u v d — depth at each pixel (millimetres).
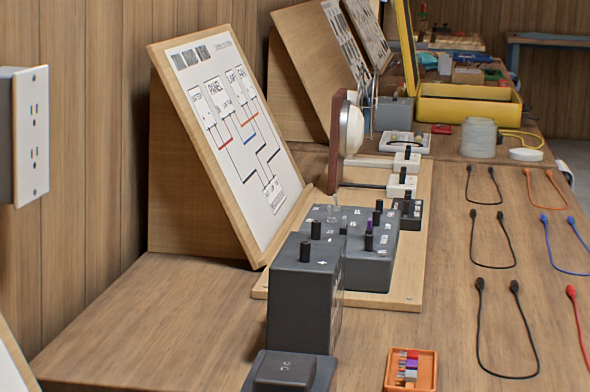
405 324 1221
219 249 1451
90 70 1230
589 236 1663
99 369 1050
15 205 928
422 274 1378
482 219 1742
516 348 1161
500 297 1336
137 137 1444
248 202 1471
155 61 1354
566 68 8117
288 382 755
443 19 8166
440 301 1310
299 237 1163
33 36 1051
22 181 933
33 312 1106
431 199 1872
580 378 1084
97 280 1314
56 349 1096
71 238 1207
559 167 2459
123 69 1357
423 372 1072
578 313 1288
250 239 1409
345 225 1363
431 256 1508
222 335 1159
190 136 1368
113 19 1301
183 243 1457
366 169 2050
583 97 8144
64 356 1079
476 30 8149
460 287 1370
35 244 1098
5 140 920
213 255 1454
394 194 1801
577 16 8027
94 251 1294
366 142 2425
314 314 1052
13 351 743
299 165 2122
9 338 745
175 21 1602
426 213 1714
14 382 726
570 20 8040
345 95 1859
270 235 1507
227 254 1451
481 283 1362
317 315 1051
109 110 1312
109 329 1161
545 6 8044
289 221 1599
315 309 1050
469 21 8143
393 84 3597
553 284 1402
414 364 1060
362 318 1234
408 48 2718
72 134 1185
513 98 2977
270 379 758
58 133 1141
